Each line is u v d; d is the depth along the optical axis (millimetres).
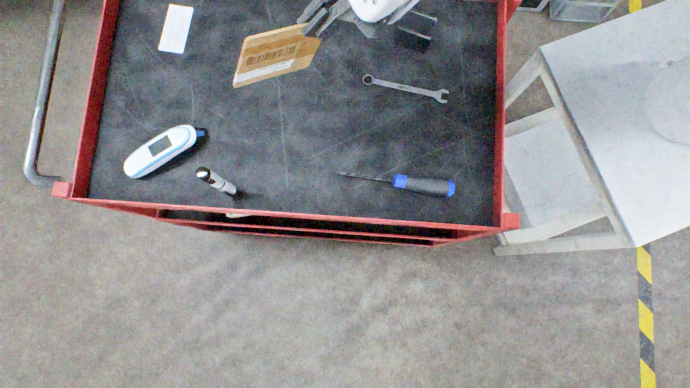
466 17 825
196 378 1502
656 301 1543
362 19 400
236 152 784
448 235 1080
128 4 830
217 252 1570
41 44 1695
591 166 821
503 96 759
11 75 1675
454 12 827
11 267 1561
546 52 836
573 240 983
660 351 1516
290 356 1514
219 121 793
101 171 779
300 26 452
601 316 1535
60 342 1521
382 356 1514
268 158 783
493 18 825
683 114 753
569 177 1357
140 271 1559
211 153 784
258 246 1573
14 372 1506
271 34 436
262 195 772
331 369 1507
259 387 1498
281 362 1511
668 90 771
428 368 1508
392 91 802
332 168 780
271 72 514
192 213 1089
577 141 834
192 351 1516
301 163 781
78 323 1531
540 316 1535
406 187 752
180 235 1579
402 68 809
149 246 1573
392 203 770
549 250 1119
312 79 806
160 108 797
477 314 1536
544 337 1524
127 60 812
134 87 804
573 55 835
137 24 823
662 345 1520
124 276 1556
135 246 1573
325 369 1507
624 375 1504
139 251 1570
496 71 806
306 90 803
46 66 773
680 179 797
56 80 1672
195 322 1532
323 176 777
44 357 1513
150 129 791
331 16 433
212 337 1524
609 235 844
